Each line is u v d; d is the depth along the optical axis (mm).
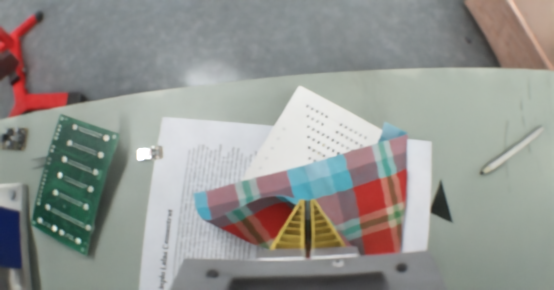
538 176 372
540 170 374
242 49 1326
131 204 398
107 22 1409
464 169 383
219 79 1303
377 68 1278
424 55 1281
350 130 381
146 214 394
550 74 404
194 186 398
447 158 388
